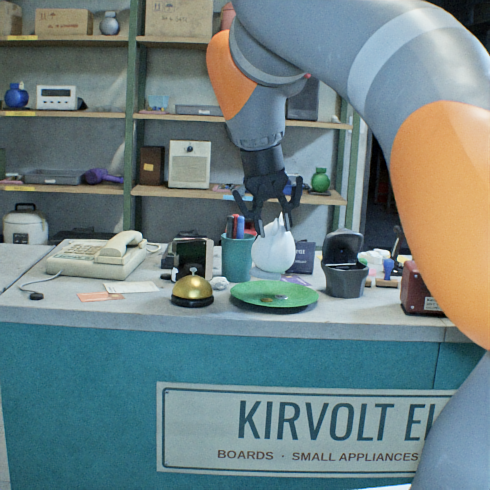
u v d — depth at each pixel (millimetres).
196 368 1203
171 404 1212
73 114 2936
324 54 612
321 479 1264
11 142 3365
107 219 3472
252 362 1202
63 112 2932
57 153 3385
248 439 1233
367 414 1226
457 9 7140
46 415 1221
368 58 566
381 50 556
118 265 1340
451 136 452
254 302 1240
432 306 1212
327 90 3341
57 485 1258
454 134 451
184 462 1242
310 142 3402
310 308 1237
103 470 1251
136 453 1243
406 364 1211
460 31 547
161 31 2945
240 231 1374
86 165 3404
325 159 3424
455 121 459
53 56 3268
